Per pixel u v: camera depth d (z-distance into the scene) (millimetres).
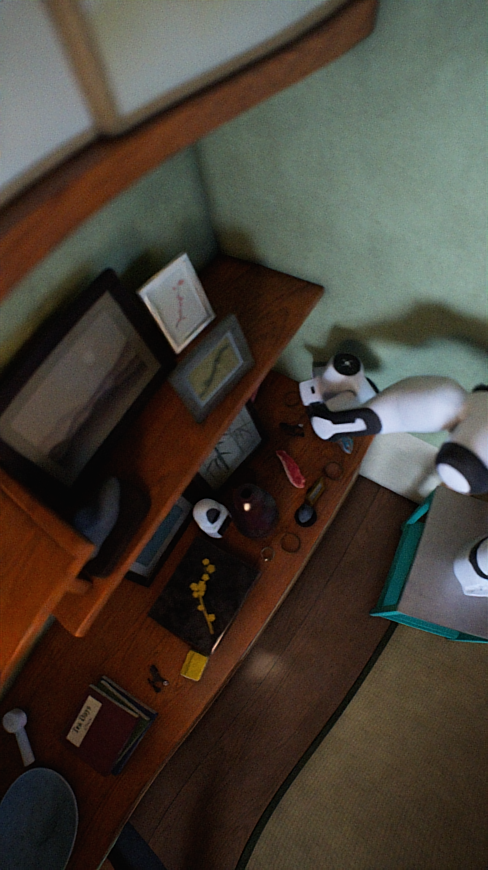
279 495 1237
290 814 1162
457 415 645
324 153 621
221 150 730
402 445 1351
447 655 1360
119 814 850
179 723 962
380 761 1208
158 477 779
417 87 435
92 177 227
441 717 1247
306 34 330
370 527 1654
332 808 1154
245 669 1462
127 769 904
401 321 888
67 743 880
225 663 1034
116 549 697
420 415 687
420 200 598
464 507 1120
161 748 928
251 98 302
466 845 1068
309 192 723
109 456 814
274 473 1271
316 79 496
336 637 1474
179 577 1098
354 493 1730
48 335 612
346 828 1121
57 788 873
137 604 1140
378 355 1041
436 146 492
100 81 202
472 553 950
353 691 1362
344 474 1237
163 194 770
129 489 746
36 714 996
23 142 203
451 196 553
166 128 251
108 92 211
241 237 950
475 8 360
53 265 639
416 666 1365
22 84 185
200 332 926
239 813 1182
